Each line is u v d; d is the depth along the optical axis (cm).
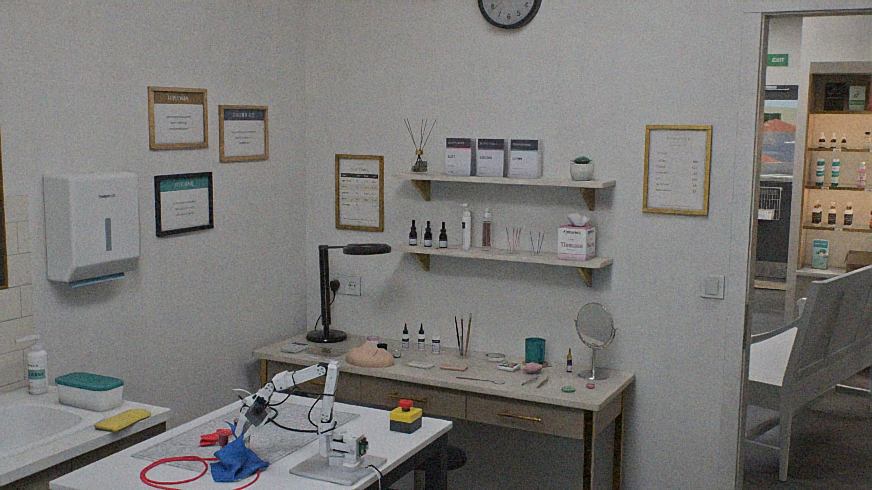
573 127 365.7
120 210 310.4
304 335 419.1
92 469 231.8
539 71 369.4
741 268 341.7
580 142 365.1
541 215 376.0
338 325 427.0
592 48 358.7
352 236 417.9
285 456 241.8
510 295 386.3
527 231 379.6
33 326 297.4
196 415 371.1
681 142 346.8
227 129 374.3
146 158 337.1
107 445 256.4
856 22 671.4
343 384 374.6
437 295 401.8
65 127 304.2
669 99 347.7
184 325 361.2
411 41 393.3
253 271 396.8
